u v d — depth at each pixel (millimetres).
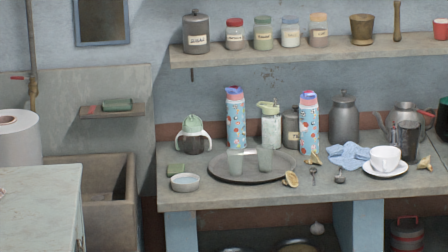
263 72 4702
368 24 4500
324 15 4500
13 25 4583
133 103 4675
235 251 4708
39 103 4659
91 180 4743
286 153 4551
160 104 4720
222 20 4625
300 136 4570
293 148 4633
